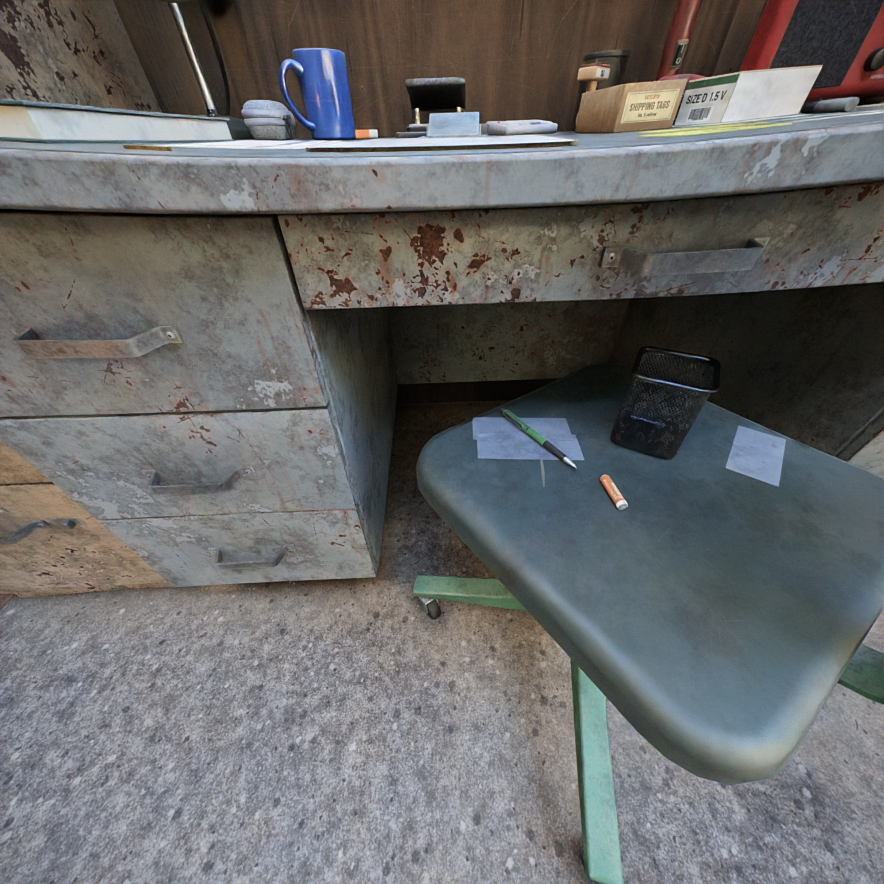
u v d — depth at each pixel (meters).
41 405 0.407
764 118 0.527
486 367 1.174
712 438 0.458
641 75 0.780
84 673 0.692
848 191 0.302
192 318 0.347
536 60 0.757
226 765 0.584
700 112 0.521
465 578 0.688
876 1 0.630
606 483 0.392
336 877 0.499
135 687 0.670
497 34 0.733
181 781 0.574
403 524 0.927
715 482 0.402
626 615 0.294
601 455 0.439
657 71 0.732
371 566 0.661
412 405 1.328
